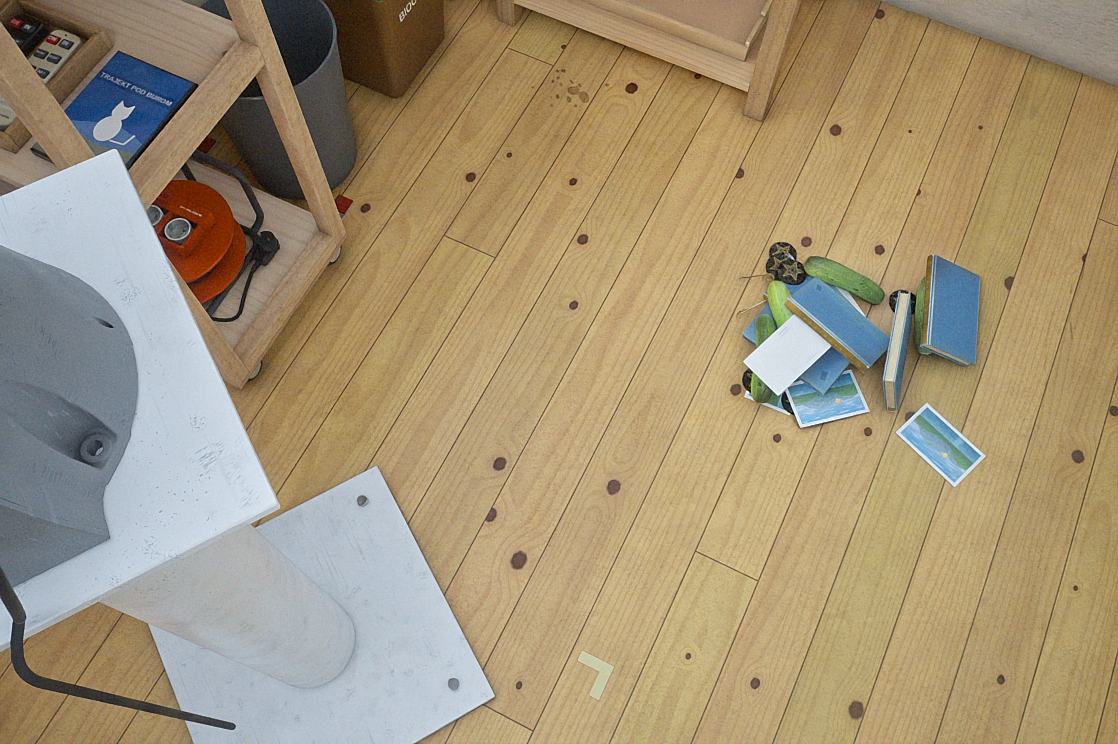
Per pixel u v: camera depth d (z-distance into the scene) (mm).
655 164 1988
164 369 660
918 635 1594
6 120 1251
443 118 2034
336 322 1830
